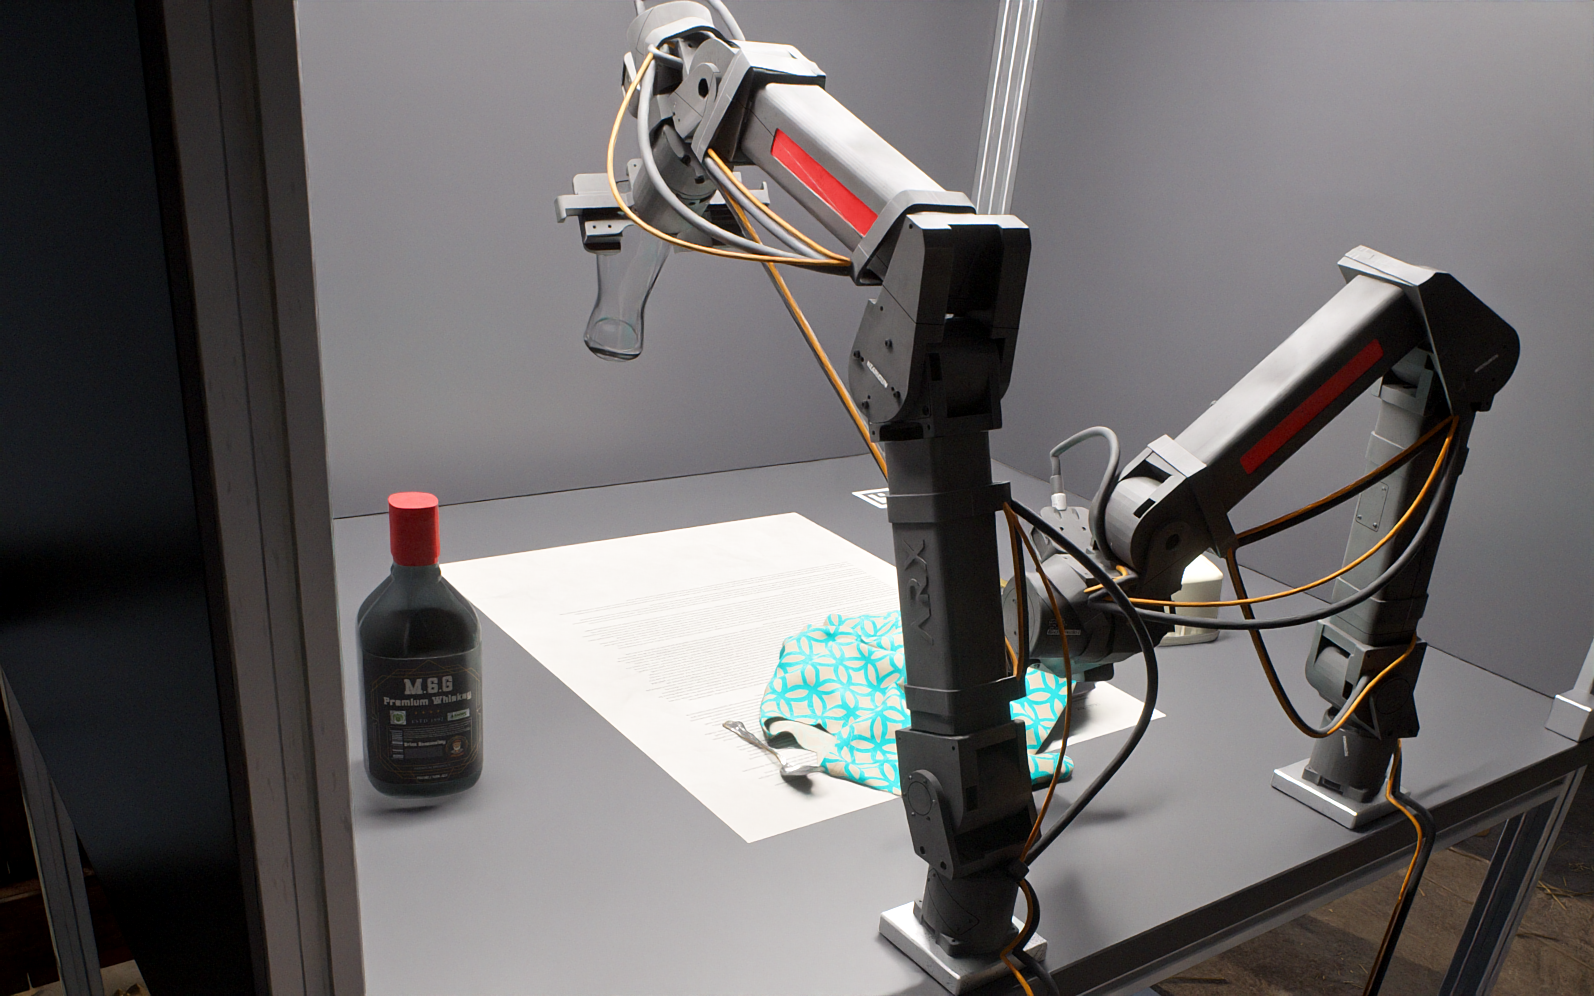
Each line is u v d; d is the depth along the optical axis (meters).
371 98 1.366
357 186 1.395
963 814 0.853
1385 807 1.145
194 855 0.594
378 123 1.380
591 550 1.523
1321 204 1.500
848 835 1.046
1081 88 1.728
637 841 1.011
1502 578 1.425
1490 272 1.370
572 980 0.863
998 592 0.855
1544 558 1.385
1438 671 1.444
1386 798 1.123
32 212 0.585
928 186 0.816
